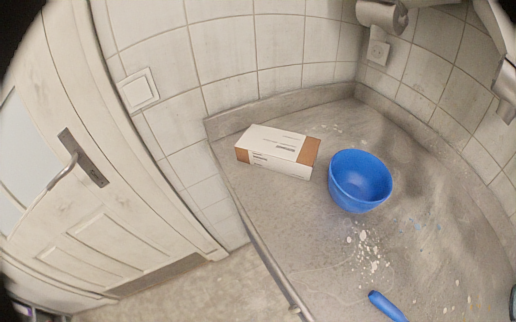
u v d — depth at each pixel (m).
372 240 0.274
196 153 0.472
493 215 0.221
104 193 0.358
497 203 0.205
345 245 0.273
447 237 0.250
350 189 0.338
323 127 0.475
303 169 0.337
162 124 0.353
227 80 0.370
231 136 0.456
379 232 0.282
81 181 0.283
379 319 0.186
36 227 0.185
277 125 0.481
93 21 0.097
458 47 0.175
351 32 0.405
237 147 0.362
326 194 0.338
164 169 0.441
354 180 0.344
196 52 0.281
